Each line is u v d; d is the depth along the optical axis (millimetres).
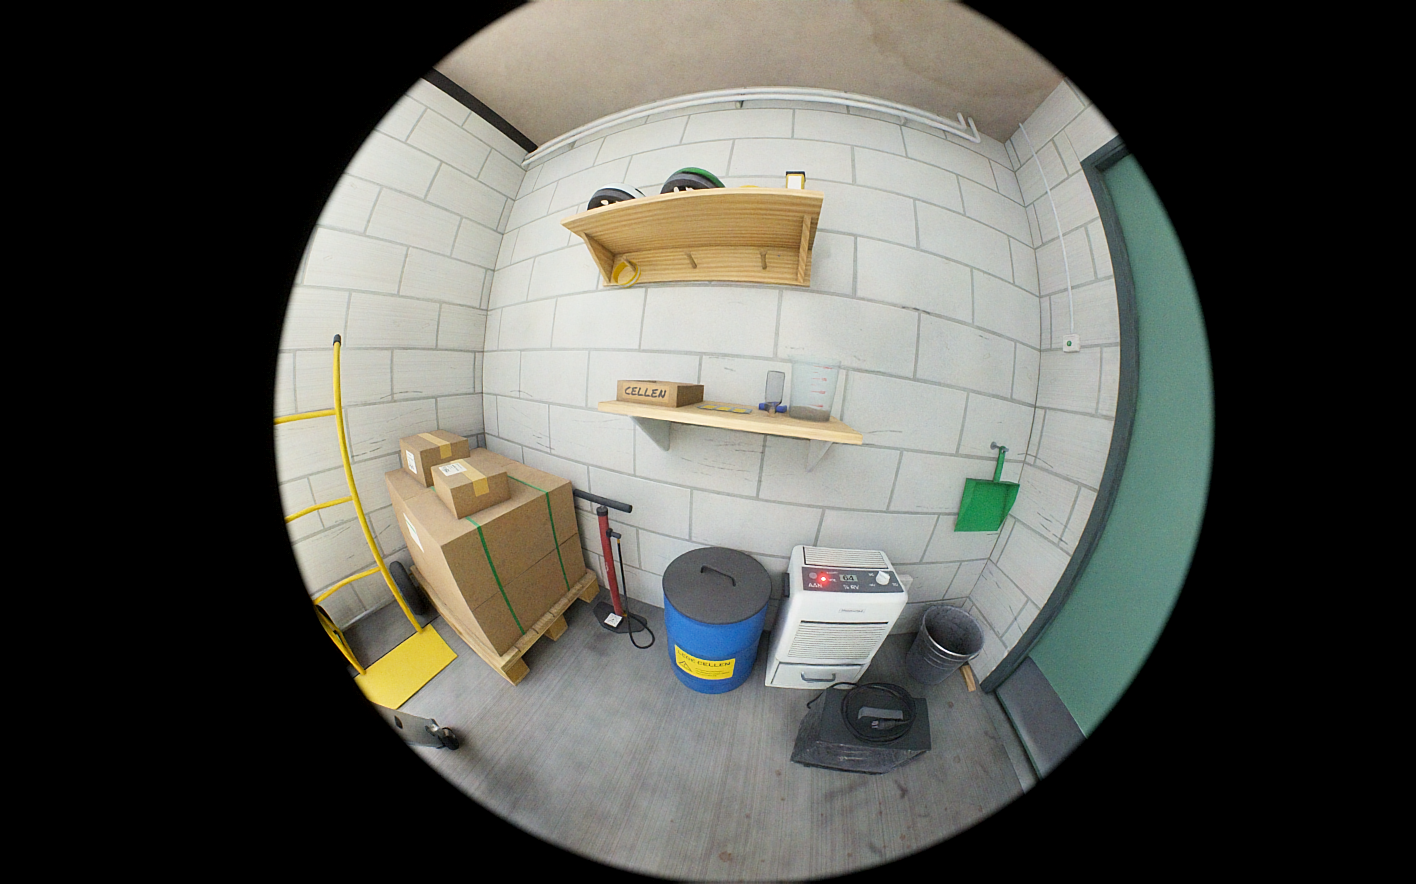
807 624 544
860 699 384
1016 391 627
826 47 317
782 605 710
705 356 768
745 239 643
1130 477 208
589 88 460
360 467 304
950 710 384
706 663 532
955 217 573
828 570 629
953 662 478
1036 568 462
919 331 666
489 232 735
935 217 589
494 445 984
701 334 760
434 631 349
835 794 208
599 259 669
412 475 474
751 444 786
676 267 720
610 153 696
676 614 548
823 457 761
